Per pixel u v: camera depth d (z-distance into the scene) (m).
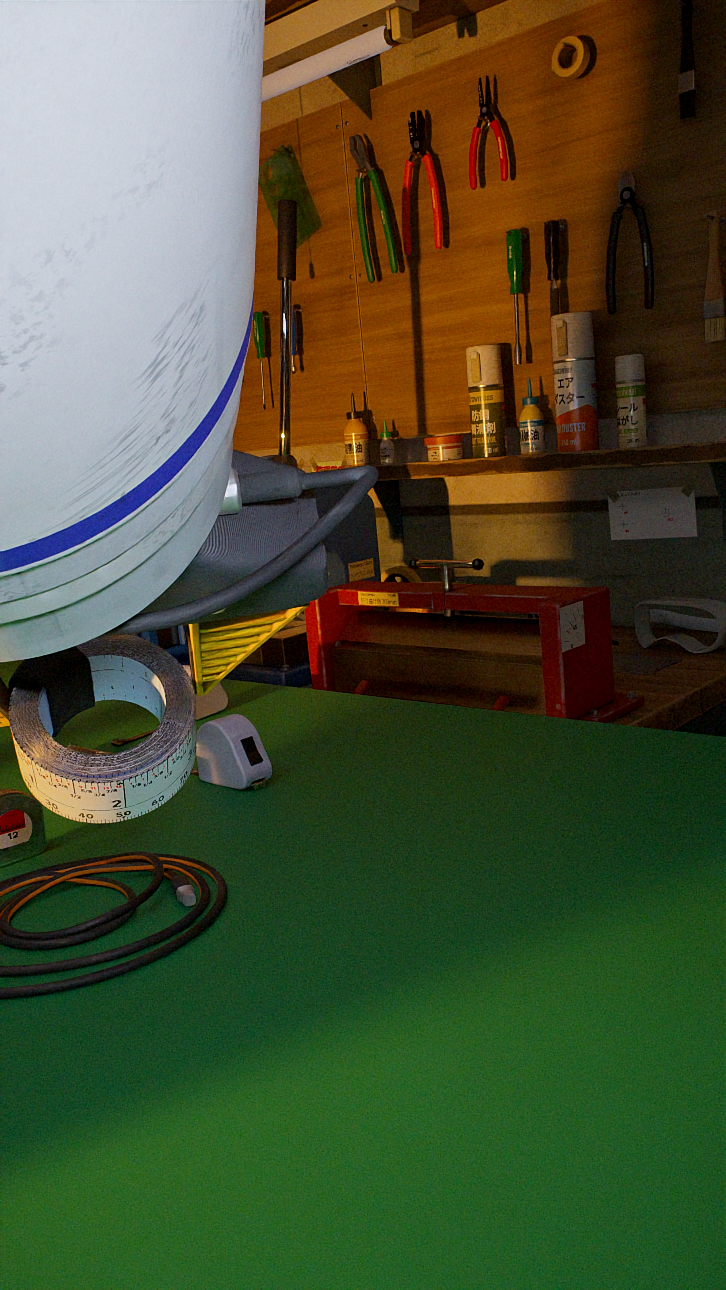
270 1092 0.498
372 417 2.027
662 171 1.568
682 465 1.664
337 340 2.048
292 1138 0.464
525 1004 0.552
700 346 1.583
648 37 1.542
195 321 0.132
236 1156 0.456
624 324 1.655
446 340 1.881
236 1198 0.431
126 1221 0.424
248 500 0.256
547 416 1.778
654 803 0.815
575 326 1.625
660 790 0.841
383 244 1.929
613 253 1.605
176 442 0.152
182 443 0.154
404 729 1.082
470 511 1.951
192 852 0.805
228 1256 0.400
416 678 1.358
